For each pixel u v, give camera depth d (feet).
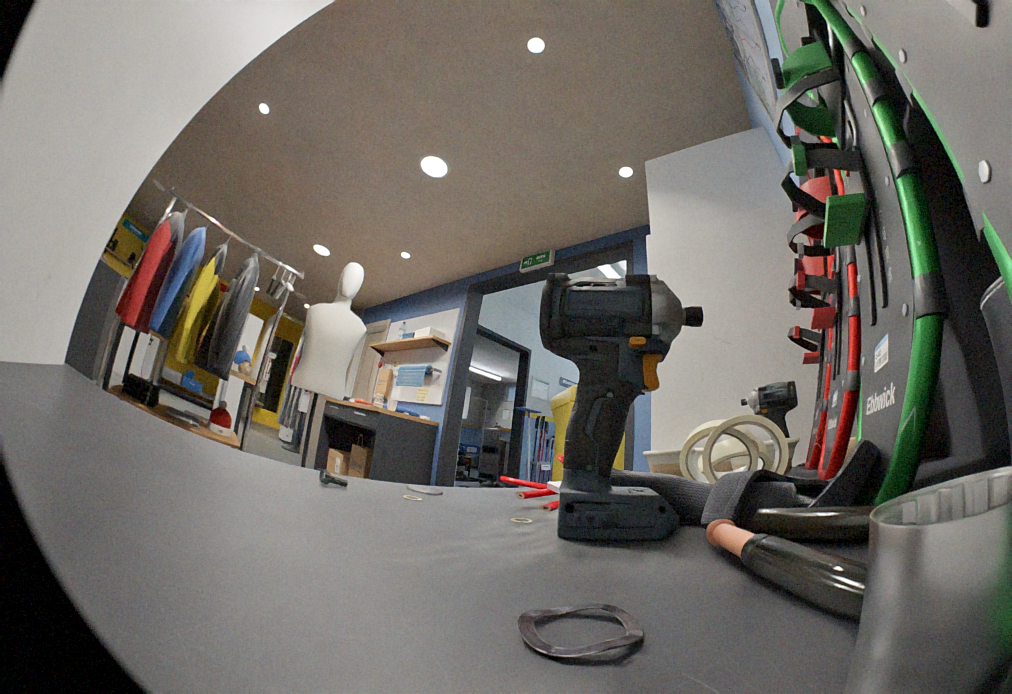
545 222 8.338
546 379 15.426
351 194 7.500
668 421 2.790
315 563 0.201
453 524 0.541
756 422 1.066
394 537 0.376
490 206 7.884
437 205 7.890
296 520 0.289
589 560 0.418
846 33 0.662
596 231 8.551
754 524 0.446
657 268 3.624
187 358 2.915
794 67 1.001
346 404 8.084
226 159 5.903
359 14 3.666
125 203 0.301
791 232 1.629
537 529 0.605
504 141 6.181
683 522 0.664
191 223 8.491
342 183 7.130
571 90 5.180
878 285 0.686
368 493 0.613
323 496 0.457
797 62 0.986
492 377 27.615
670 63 4.604
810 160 0.829
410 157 6.505
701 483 0.686
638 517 0.555
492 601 0.243
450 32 4.197
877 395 0.594
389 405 7.821
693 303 3.219
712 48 4.273
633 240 8.164
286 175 6.730
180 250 2.942
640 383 0.764
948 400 0.684
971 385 0.549
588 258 8.666
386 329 12.391
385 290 12.482
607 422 0.710
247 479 0.342
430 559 0.329
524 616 0.202
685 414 2.746
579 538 0.541
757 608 0.205
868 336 0.764
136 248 8.100
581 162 6.596
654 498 0.583
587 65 4.758
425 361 10.028
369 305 14.118
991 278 0.457
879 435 0.514
